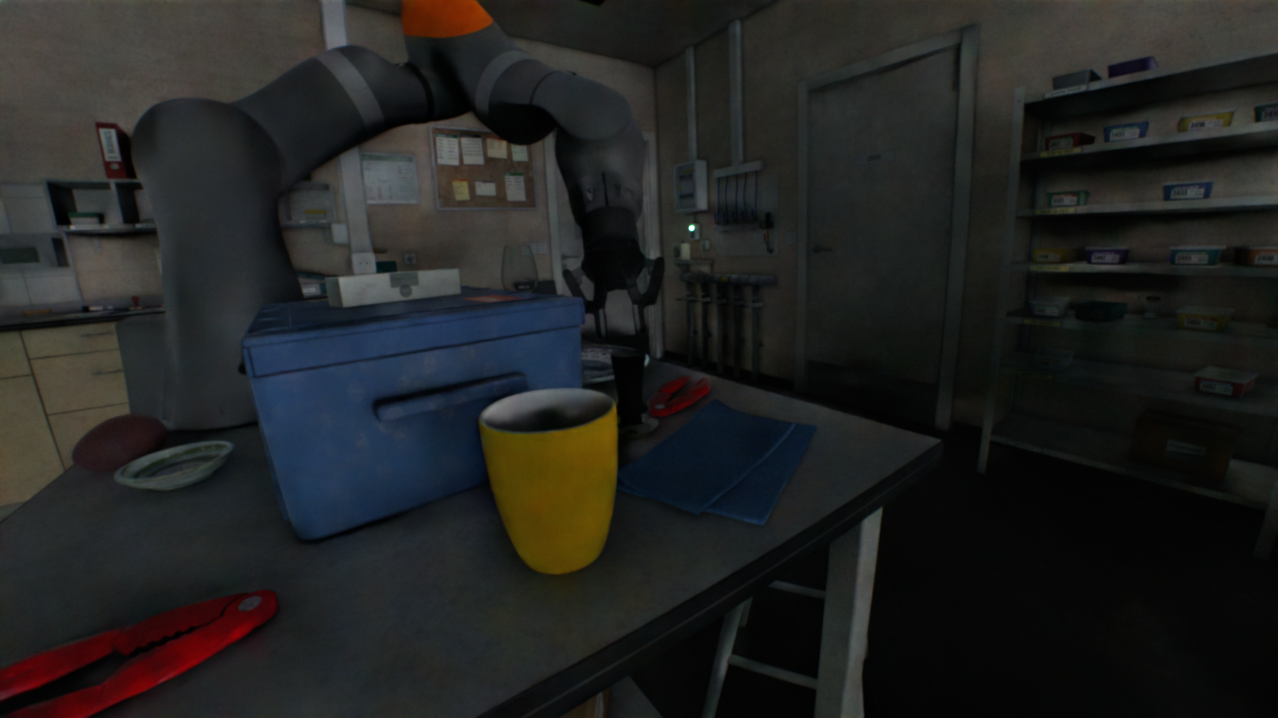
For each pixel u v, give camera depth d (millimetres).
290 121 649
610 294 4229
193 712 196
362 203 1458
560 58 3542
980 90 2114
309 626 250
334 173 2802
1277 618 1111
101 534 338
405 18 707
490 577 294
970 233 2262
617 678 244
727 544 321
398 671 222
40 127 2024
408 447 364
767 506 360
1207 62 1280
